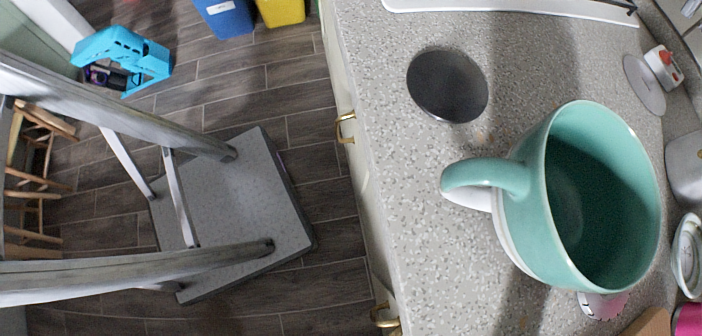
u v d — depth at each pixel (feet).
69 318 2.791
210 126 3.935
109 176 3.665
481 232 0.562
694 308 0.357
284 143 3.825
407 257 0.548
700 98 0.655
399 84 0.690
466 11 0.797
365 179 1.763
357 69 0.706
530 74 0.711
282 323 3.019
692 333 0.318
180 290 2.497
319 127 3.902
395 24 0.766
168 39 4.647
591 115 0.405
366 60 0.716
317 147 3.800
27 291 0.548
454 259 0.544
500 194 0.451
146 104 4.117
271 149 3.123
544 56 0.741
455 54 0.708
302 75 4.214
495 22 0.784
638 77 0.731
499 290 0.516
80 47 2.965
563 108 0.375
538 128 0.386
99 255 3.213
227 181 2.993
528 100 0.679
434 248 0.553
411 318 0.504
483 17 0.790
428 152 0.626
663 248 0.509
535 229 0.343
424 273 0.536
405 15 0.781
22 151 3.491
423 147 0.631
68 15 3.405
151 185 2.974
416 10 0.777
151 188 2.807
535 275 0.394
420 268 0.540
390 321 1.214
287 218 2.855
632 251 0.332
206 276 2.629
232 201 2.915
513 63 0.724
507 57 0.731
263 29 4.599
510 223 0.411
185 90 4.182
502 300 0.508
